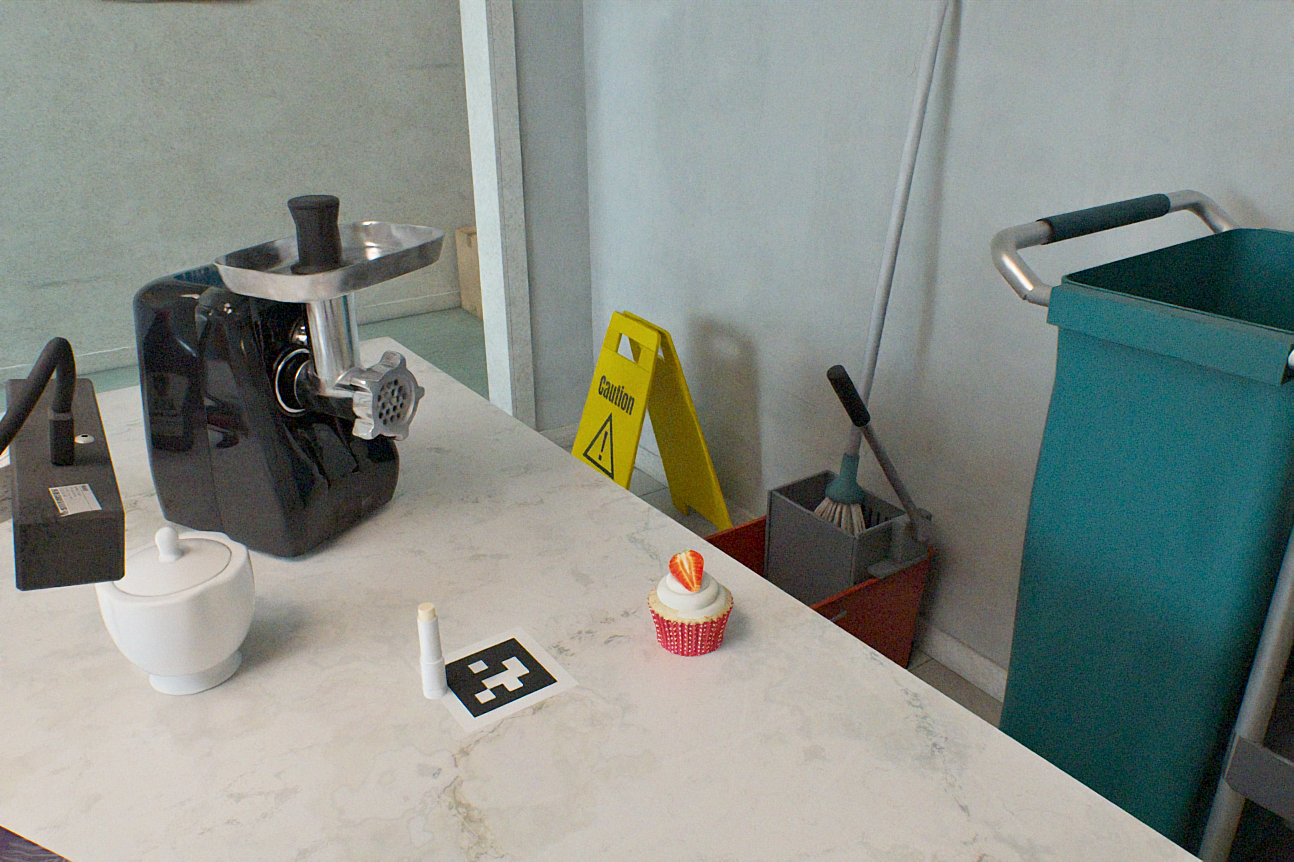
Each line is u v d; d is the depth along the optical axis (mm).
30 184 3211
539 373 2752
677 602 775
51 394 386
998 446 1713
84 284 3392
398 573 909
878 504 1848
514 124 2456
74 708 738
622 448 2112
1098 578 1033
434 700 743
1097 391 977
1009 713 1172
